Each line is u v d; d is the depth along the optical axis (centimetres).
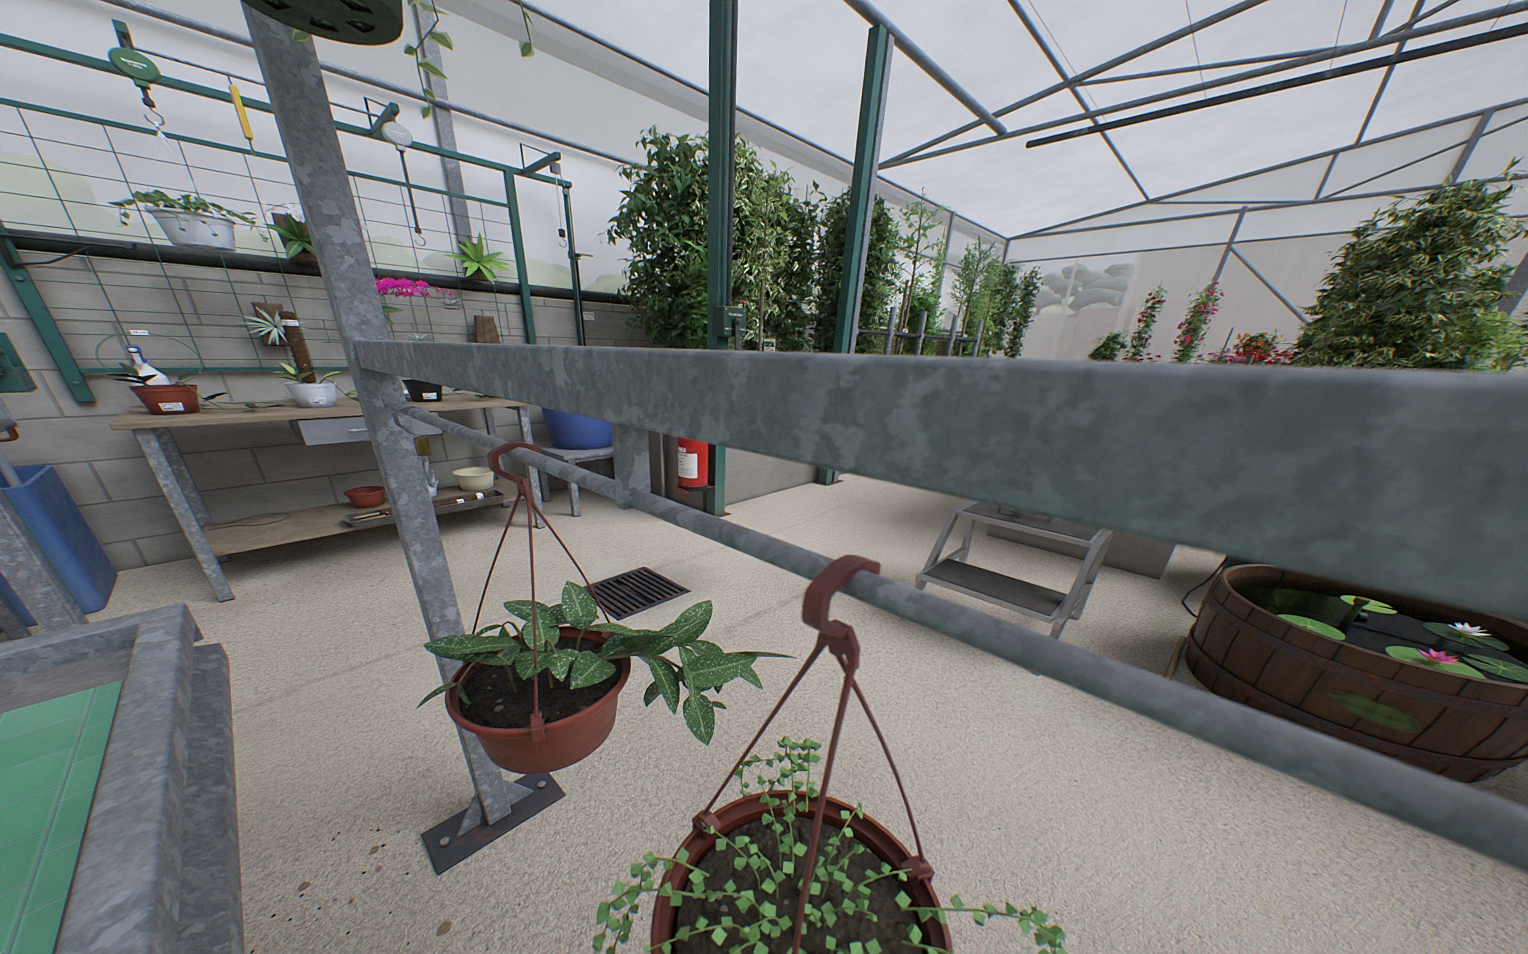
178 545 190.5
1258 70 255.4
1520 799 100.5
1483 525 6.2
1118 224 558.1
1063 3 244.3
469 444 252.3
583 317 269.1
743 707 120.9
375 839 86.7
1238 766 107.0
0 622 135.8
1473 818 7.7
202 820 34.8
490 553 205.4
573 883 80.4
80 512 166.9
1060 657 11.4
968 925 75.9
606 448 253.1
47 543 143.5
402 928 73.7
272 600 164.5
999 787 100.3
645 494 22.8
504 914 75.8
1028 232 618.3
